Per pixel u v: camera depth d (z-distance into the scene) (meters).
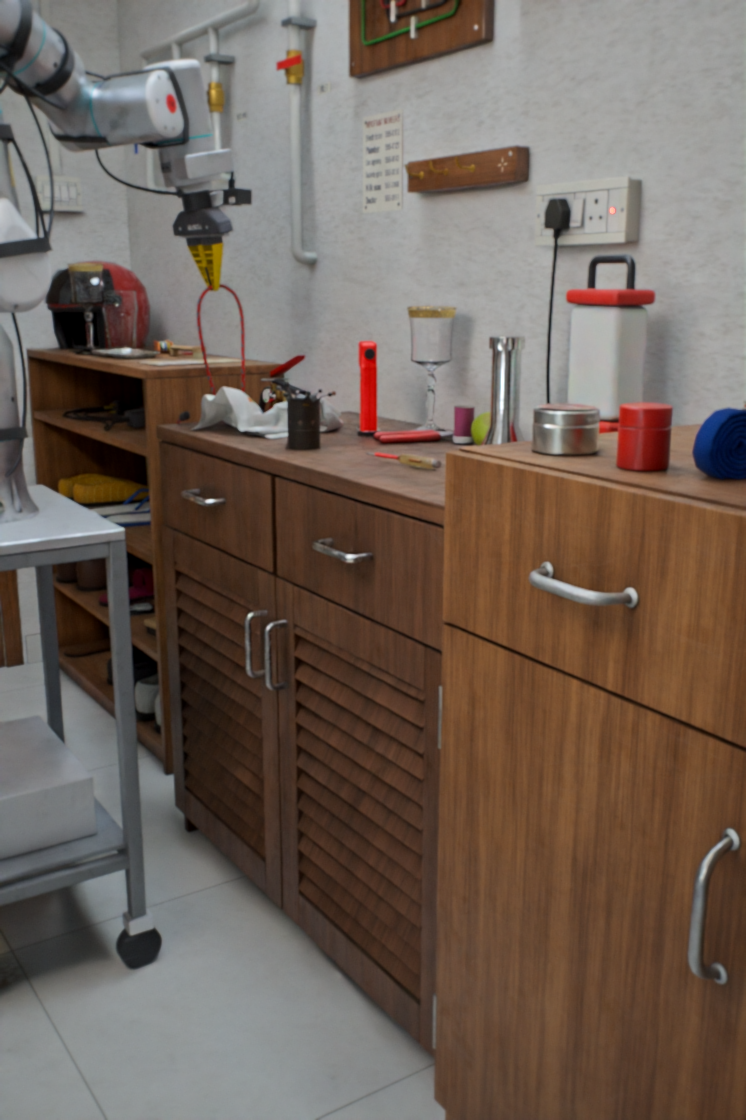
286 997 1.688
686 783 0.945
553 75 1.613
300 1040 1.593
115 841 1.715
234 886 1.998
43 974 1.743
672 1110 1.015
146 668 2.754
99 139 1.773
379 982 1.569
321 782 1.634
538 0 1.617
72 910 1.921
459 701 1.212
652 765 0.976
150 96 1.700
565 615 1.046
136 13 2.820
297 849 1.736
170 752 2.435
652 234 1.498
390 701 1.446
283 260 2.357
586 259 1.608
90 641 3.162
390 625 1.414
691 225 1.441
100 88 1.743
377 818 1.514
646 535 0.944
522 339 1.553
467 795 1.224
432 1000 1.453
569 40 1.577
